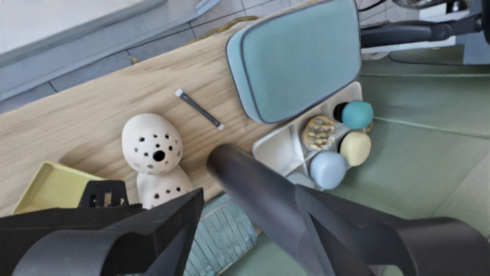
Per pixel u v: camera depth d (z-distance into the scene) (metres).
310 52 0.397
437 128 0.731
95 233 0.054
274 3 1.284
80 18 0.304
